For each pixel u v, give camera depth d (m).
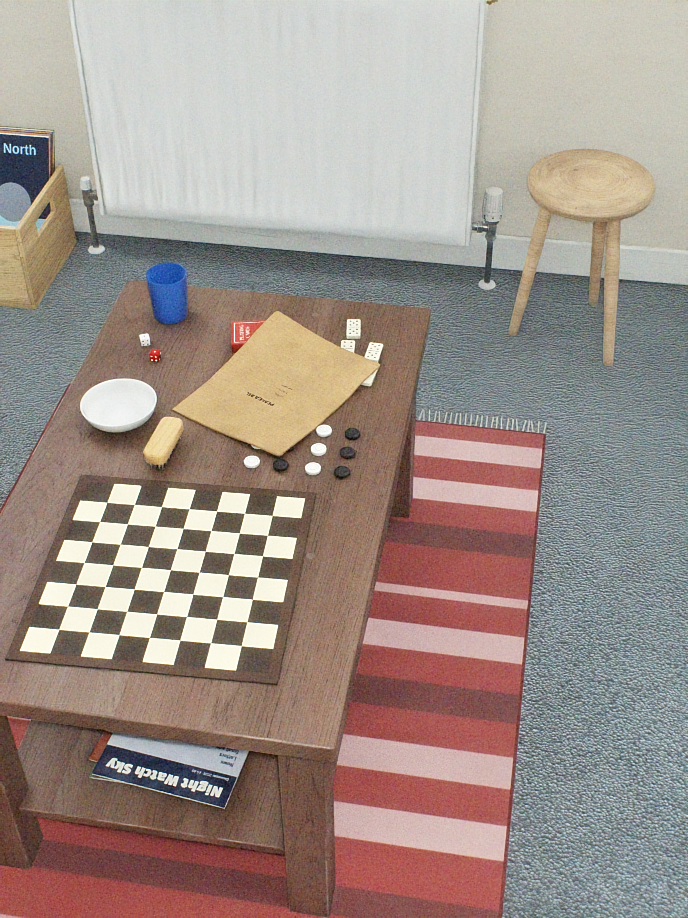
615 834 1.980
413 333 2.203
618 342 2.931
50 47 2.988
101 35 2.810
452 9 2.629
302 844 1.756
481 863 1.938
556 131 2.906
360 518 1.864
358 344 2.181
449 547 2.438
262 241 3.228
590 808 2.015
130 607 1.735
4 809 1.833
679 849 1.959
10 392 2.815
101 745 1.936
